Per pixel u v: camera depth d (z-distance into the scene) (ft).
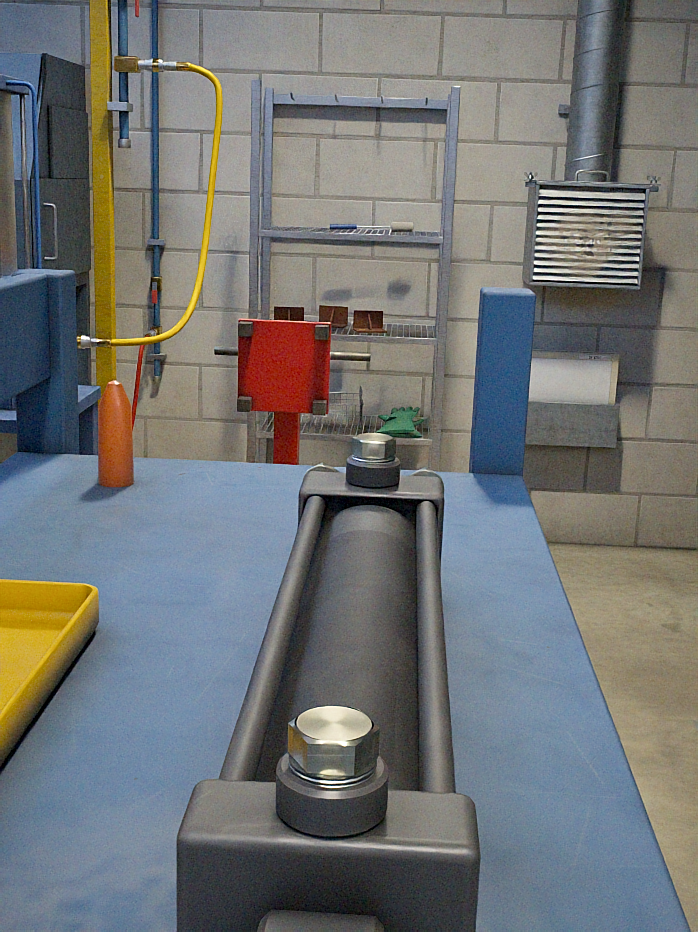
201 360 13.539
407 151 12.835
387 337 12.127
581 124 12.167
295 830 0.891
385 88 12.682
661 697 9.790
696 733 9.169
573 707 1.652
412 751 1.131
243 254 13.213
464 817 0.918
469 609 2.013
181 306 13.397
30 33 12.741
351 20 12.528
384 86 12.677
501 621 1.964
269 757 1.114
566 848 1.303
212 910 0.898
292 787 0.883
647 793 8.239
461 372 13.408
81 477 2.771
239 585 2.089
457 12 12.454
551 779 1.451
